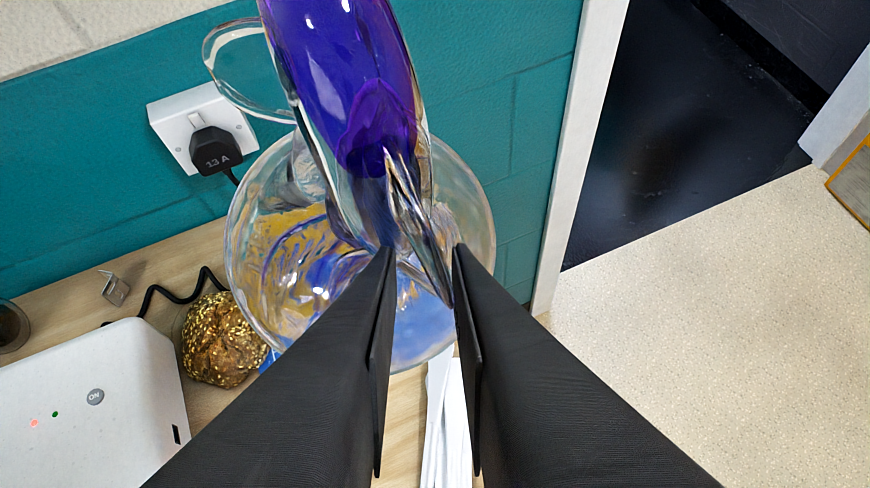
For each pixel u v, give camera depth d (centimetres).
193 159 57.3
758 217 162.8
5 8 44.2
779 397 137.1
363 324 10.8
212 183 68.5
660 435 7.0
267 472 6.3
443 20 62.6
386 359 12.3
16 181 57.3
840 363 139.8
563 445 6.8
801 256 155.4
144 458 48.5
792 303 148.8
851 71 148.9
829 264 153.4
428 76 68.5
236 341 60.3
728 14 197.2
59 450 49.4
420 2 59.5
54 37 47.5
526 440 7.0
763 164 172.0
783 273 153.4
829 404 135.1
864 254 153.9
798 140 174.4
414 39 63.1
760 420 134.8
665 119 184.5
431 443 54.5
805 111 180.9
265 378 8.6
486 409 8.9
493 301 11.9
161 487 6.1
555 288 142.4
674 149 178.0
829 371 139.0
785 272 153.4
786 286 151.4
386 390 12.1
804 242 157.5
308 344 9.8
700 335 146.8
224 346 60.3
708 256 158.1
